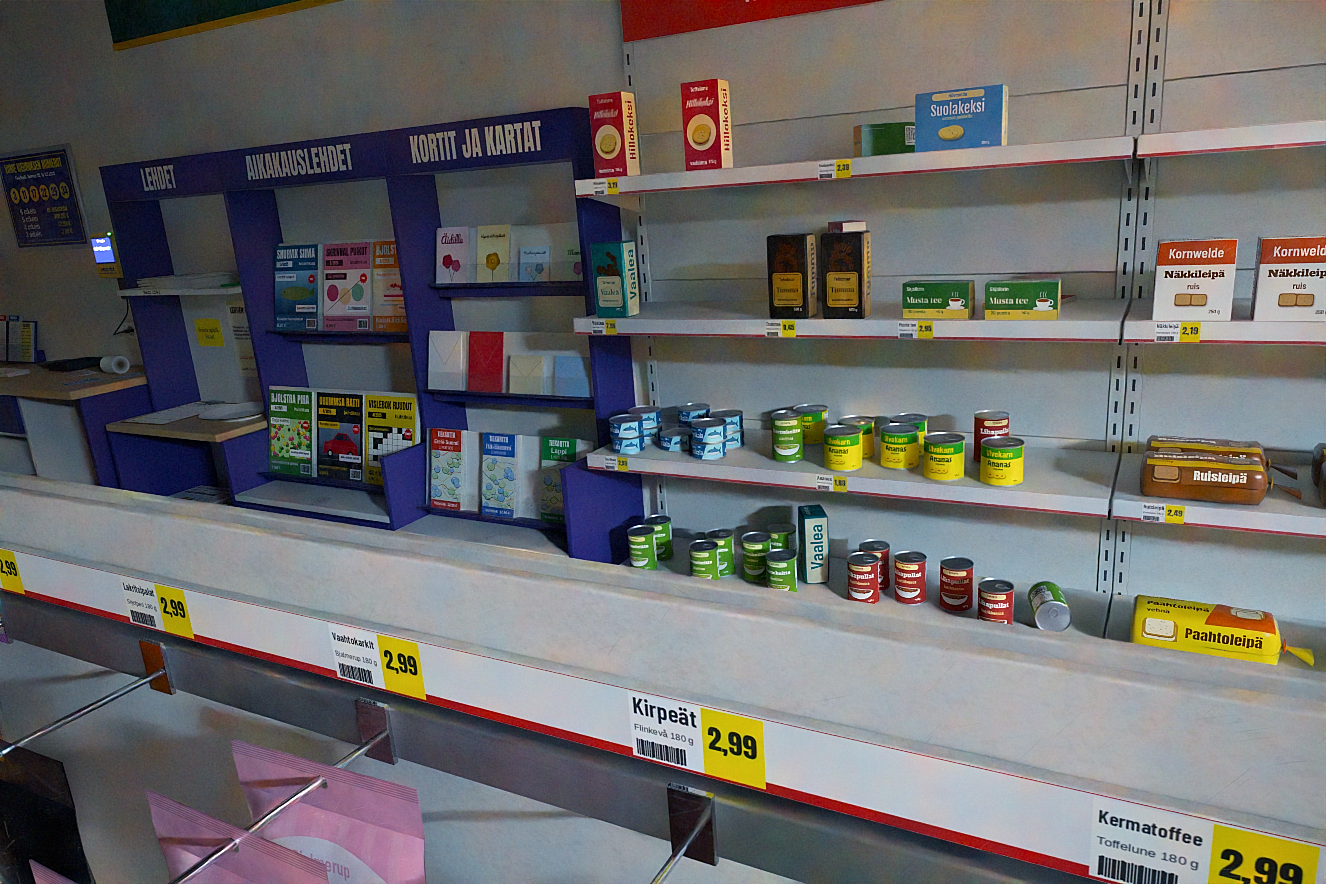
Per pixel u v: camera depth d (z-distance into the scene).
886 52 2.041
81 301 3.798
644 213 2.428
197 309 3.433
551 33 2.451
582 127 2.298
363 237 2.943
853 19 2.055
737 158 2.270
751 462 2.150
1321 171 1.735
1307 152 1.737
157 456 3.430
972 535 2.246
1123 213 1.904
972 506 2.226
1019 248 2.020
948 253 2.094
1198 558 2.018
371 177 2.640
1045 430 2.098
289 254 3.046
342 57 2.807
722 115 2.002
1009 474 1.855
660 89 2.316
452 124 2.438
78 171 3.573
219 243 3.276
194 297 3.422
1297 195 1.762
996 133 1.750
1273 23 1.710
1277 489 1.746
